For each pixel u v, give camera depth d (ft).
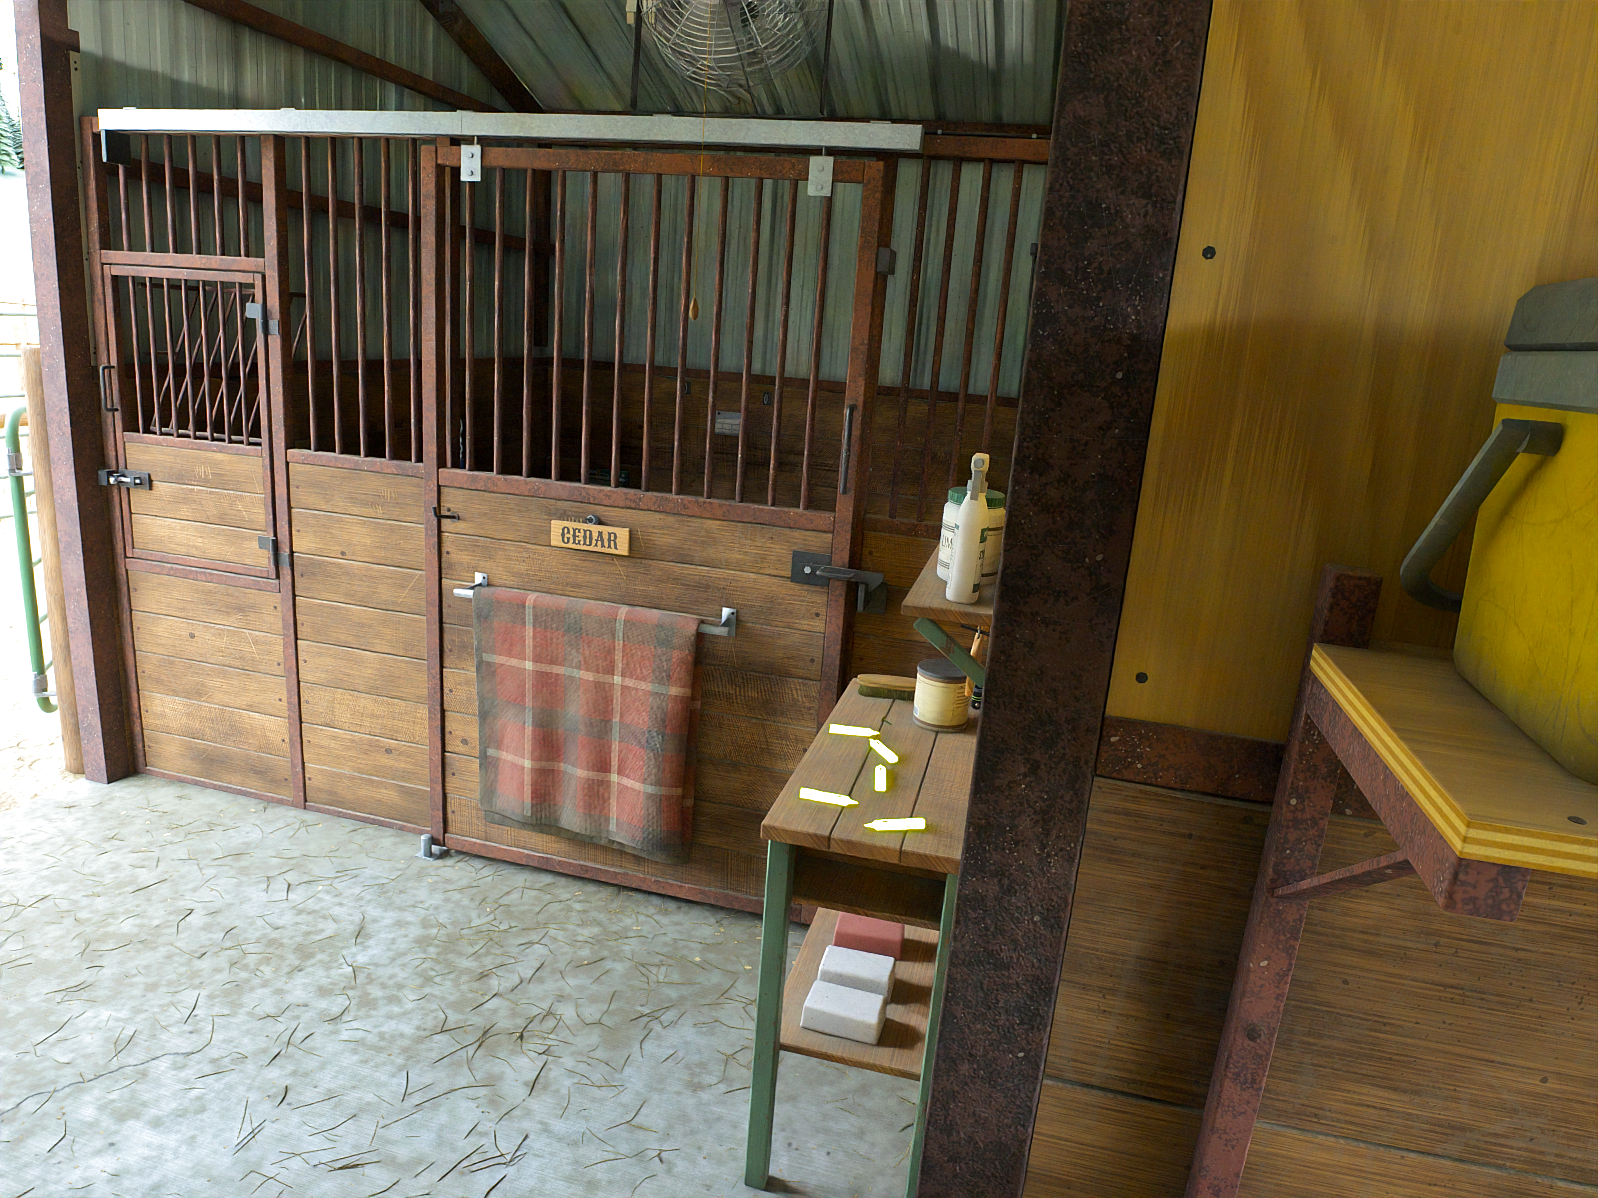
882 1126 7.482
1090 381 2.344
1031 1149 2.864
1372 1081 2.582
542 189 19.570
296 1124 7.016
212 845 10.507
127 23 10.690
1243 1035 2.482
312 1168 6.663
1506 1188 2.558
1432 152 2.092
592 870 10.307
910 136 7.998
